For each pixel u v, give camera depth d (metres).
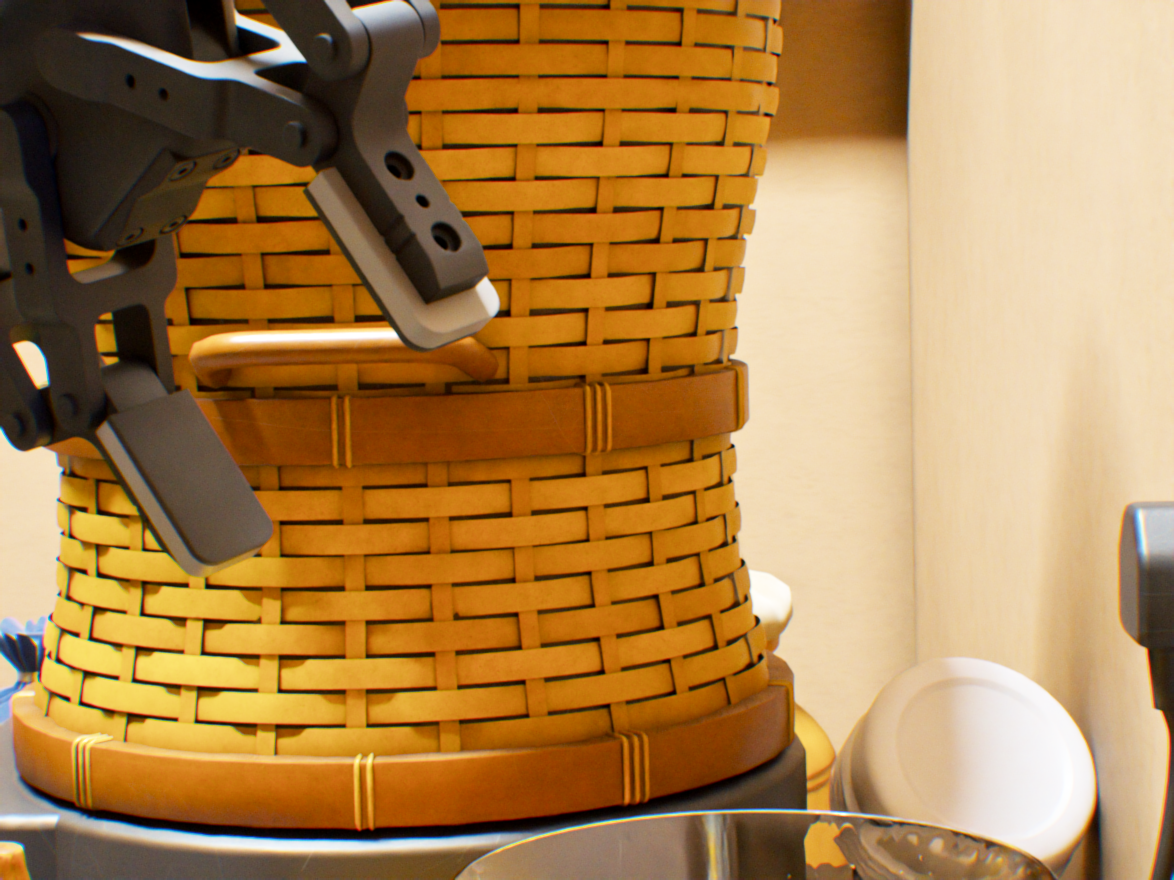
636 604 0.892
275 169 0.837
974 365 1.461
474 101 0.834
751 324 1.947
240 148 0.508
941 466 1.692
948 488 1.644
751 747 0.917
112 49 0.487
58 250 0.518
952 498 1.618
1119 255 0.930
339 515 0.860
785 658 1.967
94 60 0.488
